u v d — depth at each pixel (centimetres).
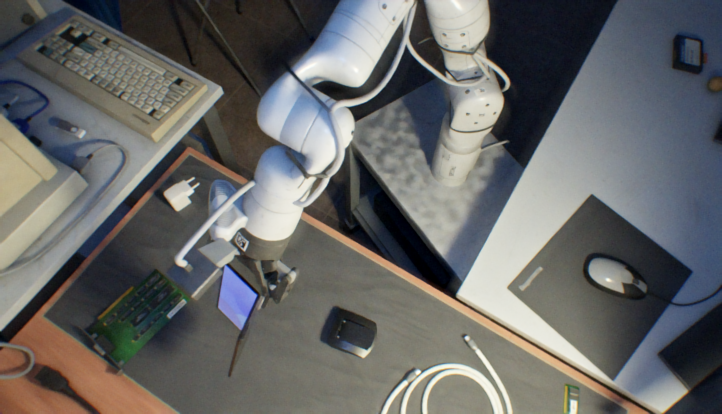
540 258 104.2
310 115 54.9
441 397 93.7
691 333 98.0
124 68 115.5
